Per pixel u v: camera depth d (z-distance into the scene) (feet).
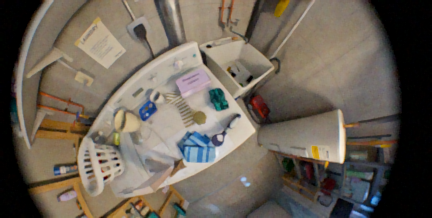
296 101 2.114
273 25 1.307
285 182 2.549
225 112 1.333
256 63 2.444
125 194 0.714
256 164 3.553
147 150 1.154
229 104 1.367
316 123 0.958
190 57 1.378
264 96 3.886
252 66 2.695
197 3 0.846
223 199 2.972
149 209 1.199
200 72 1.317
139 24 0.616
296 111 2.261
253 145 3.880
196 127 1.270
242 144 3.927
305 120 1.417
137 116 1.267
